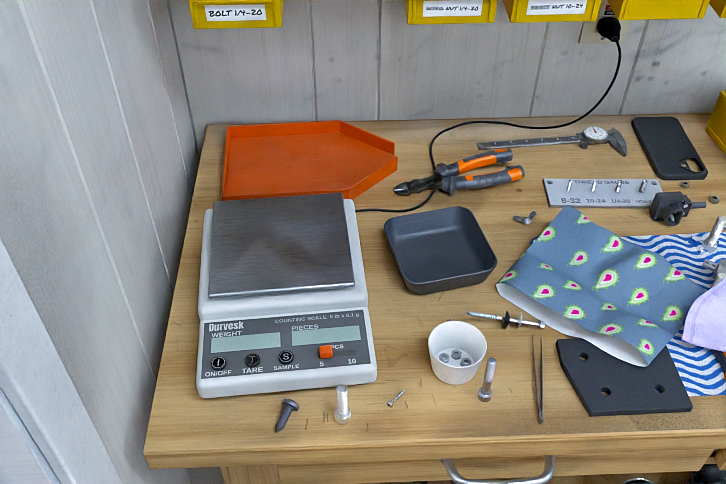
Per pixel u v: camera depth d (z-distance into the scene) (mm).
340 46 1099
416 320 891
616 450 800
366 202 1047
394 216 1025
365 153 1122
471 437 776
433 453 789
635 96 1183
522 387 821
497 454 796
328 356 798
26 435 547
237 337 822
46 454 572
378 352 856
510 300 912
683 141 1131
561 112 1200
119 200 792
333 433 780
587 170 1098
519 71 1142
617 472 924
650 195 1047
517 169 1054
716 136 1139
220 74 1125
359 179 1077
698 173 1075
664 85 1170
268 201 939
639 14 867
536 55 1123
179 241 1077
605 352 841
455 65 1130
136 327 845
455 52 1113
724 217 937
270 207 931
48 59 608
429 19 861
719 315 874
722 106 1117
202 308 832
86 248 686
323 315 845
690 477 1337
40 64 597
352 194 1043
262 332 827
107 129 757
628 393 801
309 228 903
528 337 872
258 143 1141
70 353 639
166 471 962
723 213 1028
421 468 897
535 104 1187
